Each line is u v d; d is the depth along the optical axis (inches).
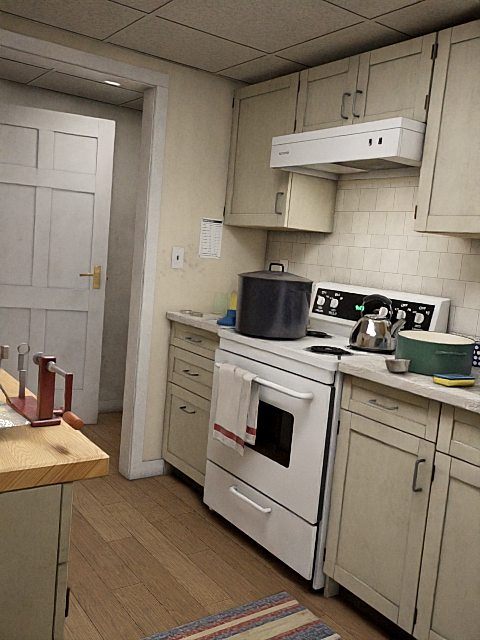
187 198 126.67
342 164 107.68
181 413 125.39
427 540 75.15
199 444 119.56
